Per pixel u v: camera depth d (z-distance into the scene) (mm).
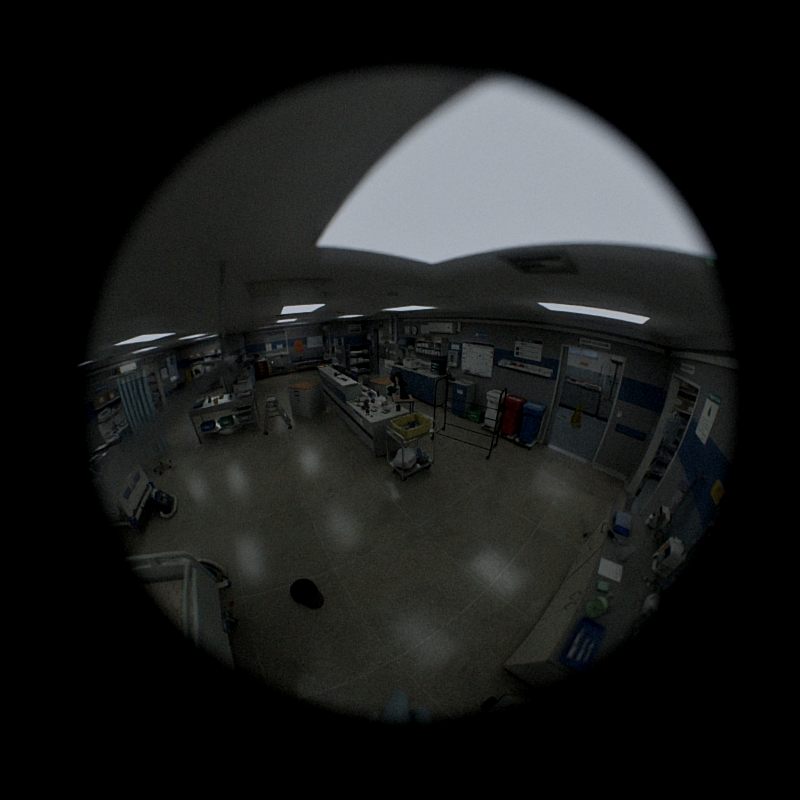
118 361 1766
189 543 1183
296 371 10338
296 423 4685
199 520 1572
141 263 193
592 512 1943
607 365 4597
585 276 706
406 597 1344
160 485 1740
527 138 120
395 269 1103
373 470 3236
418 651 814
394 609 1217
